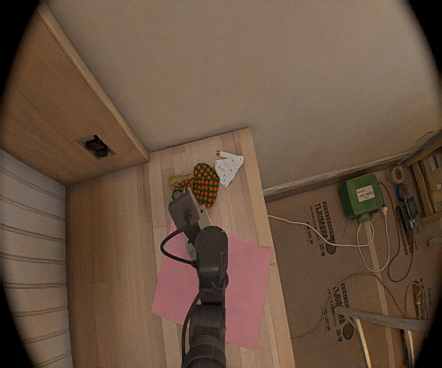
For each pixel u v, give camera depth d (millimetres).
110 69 365
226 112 565
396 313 1322
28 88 303
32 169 494
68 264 575
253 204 596
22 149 421
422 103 762
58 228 568
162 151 640
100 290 558
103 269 570
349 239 1449
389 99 688
